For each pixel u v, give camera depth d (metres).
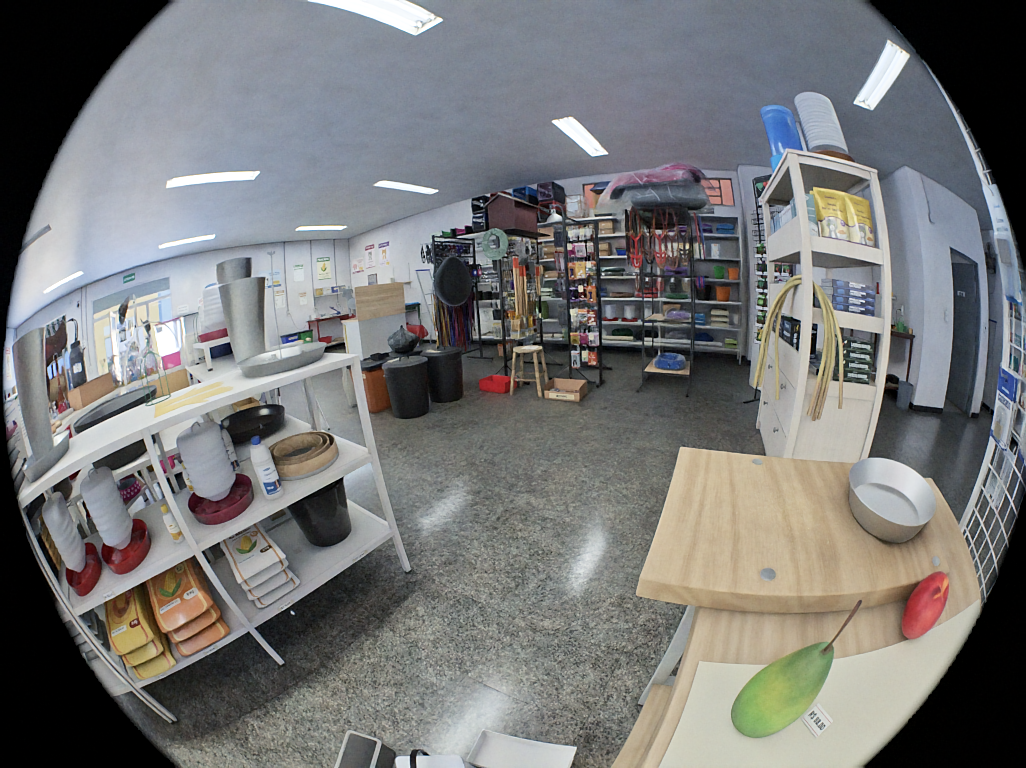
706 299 4.372
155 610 0.350
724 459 0.435
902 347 2.244
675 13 0.962
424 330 5.911
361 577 1.253
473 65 1.810
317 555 1.039
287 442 1.110
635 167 4.419
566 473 2.102
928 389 1.732
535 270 4.340
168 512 0.516
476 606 1.139
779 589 0.199
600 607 1.092
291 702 0.545
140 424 0.458
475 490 1.973
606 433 2.617
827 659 0.076
